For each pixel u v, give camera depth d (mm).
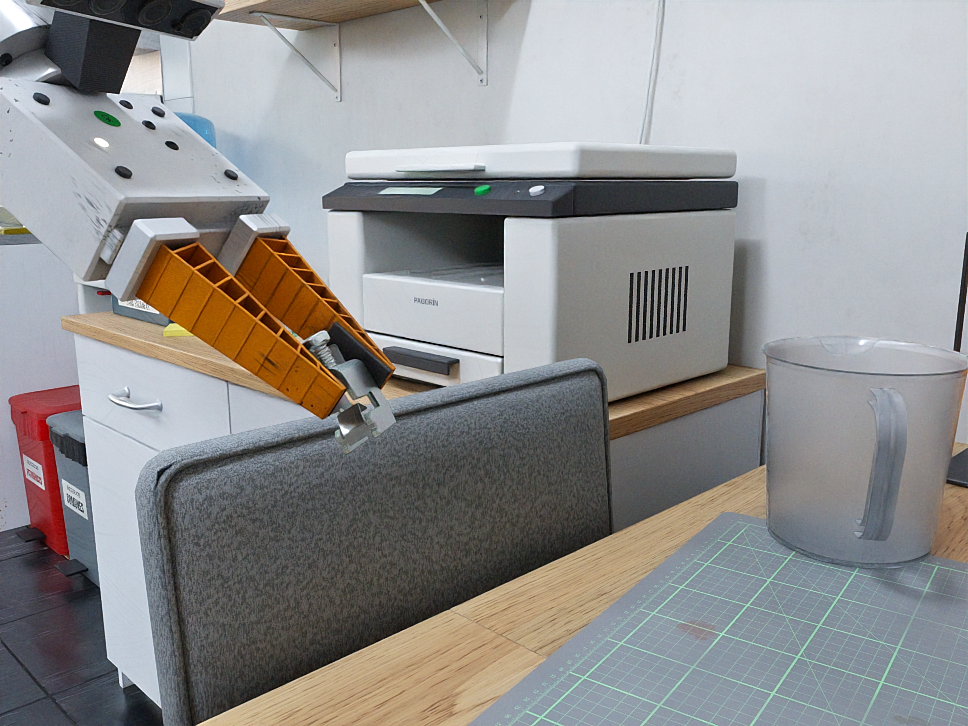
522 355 935
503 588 661
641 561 707
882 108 1040
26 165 328
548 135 1409
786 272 1156
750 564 695
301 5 1569
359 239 1112
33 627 2113
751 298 1198
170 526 508
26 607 2213
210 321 325
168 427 1448
